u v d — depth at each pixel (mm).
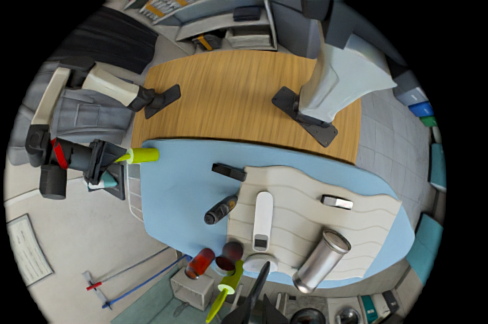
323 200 258
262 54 301
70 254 409
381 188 200
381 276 748
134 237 985
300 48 628
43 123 66
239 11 406
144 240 1101
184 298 1532
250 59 320
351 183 239
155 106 435
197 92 408
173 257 1576
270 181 309
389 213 191
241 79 350
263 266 301
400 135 501
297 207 299
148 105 411
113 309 639
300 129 330
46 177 96
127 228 911
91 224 600
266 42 706
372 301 692
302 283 254
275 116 346
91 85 183
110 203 747
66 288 284
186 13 482
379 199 205
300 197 293
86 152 188
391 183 673
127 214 904
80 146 174
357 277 250
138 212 1013
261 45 767
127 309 794
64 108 247
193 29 624
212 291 1665
